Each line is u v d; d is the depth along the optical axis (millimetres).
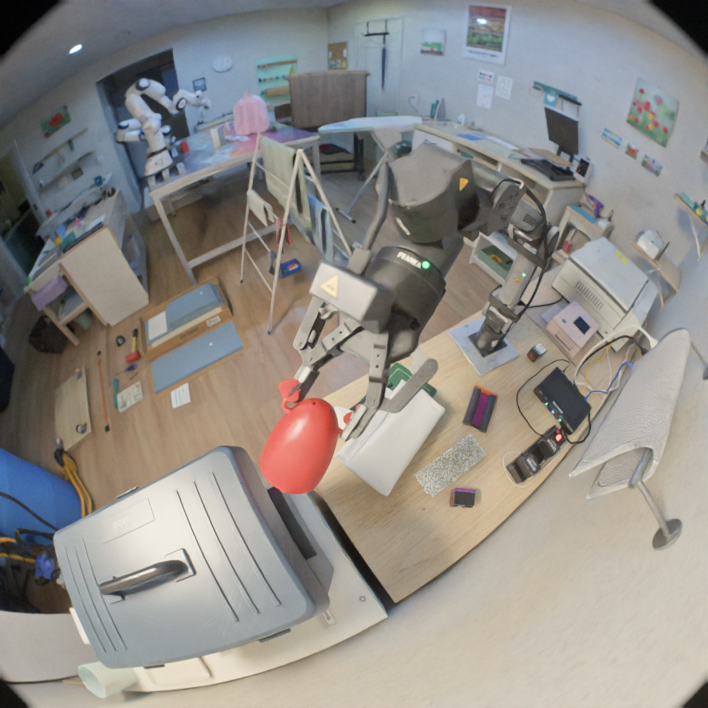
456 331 815
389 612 475
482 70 1344
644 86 439
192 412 1454
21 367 1602
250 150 1455
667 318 659
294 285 1945
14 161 1003
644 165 854
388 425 595
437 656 224
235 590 216
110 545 220
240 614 202
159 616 186
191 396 1504
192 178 1353
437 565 510
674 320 557
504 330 668
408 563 516
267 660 356
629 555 153
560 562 253
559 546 292
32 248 2427
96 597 177
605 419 301
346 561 480
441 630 287
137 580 181
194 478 275
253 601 211
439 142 1627
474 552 538
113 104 2313
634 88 523
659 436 159
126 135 1307
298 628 402
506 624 211
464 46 1253
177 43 1368
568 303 912
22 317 1992
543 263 451
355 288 170
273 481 276
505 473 611
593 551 215
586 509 320
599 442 266
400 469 571
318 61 2470
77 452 1268
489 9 781
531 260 473
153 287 2006
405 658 255
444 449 648
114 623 164
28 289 1092
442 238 227
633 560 142
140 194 3275
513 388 728
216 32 1495
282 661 358
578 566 214
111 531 229
